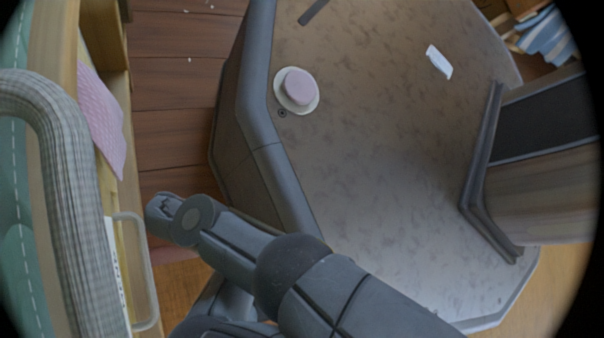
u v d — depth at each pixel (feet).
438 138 1.058
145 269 0.923
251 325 0.215
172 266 1.350
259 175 0.821
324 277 0.212
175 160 1.459
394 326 0.168
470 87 1.242
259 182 0.842
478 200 0.990
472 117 1.193
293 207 0.760
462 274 0.967
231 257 0.265
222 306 0.261
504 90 1.267
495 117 1.185
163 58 1.543
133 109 1.424
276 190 0.763
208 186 1.501
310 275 0.216
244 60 0.821
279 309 0.214
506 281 1.077
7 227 0.205
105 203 0.822
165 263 1.338
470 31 1.377
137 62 1.478
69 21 0.334
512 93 1.192
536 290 2.629
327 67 0.903
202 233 0.293
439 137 1.062
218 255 0.275
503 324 2.285
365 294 0.194
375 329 0.168
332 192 0.812
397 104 1.001
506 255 1.070
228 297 0.278
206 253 0.288
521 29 2.399
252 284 0.245
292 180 0.771
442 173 1.026
